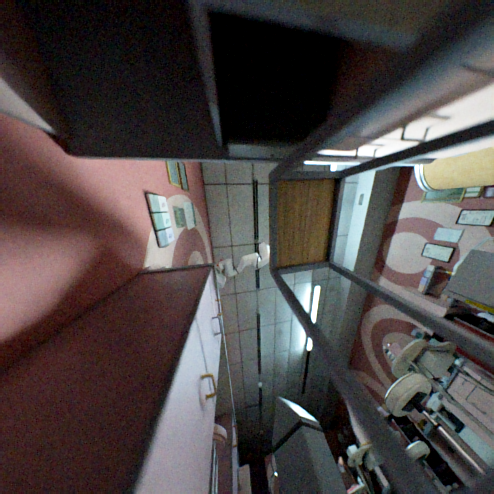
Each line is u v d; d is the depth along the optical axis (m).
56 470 0.162
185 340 0.317
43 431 0.191
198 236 1.888
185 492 0.251
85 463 0.165
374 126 0.369
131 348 0.303
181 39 0.396
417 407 0.820
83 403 0.218
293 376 4.953
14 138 0.316
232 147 0.423
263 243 1.090
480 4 0.084
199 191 2.163
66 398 0.225
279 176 0.472
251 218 2.907
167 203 1.047
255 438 5.710
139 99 0.415
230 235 2.930
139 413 0.205
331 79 0.429
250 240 3.051
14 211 0.307
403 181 2.860
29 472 0.161
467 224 2.111
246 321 3.712
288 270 0.676
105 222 0.525
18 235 0.310
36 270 0.334
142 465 0.163
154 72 0.405
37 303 0.331
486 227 1.963
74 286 0.409
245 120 0.393
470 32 0.088
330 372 0.269
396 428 1.982
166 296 0.482
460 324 1.432
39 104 0.344
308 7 0.157
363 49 0.326
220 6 0.153
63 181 0.402
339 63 0.395
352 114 0.174
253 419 5.247
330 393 5.161
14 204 0.308
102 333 0.344
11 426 0.197
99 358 0.285
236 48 0.345
